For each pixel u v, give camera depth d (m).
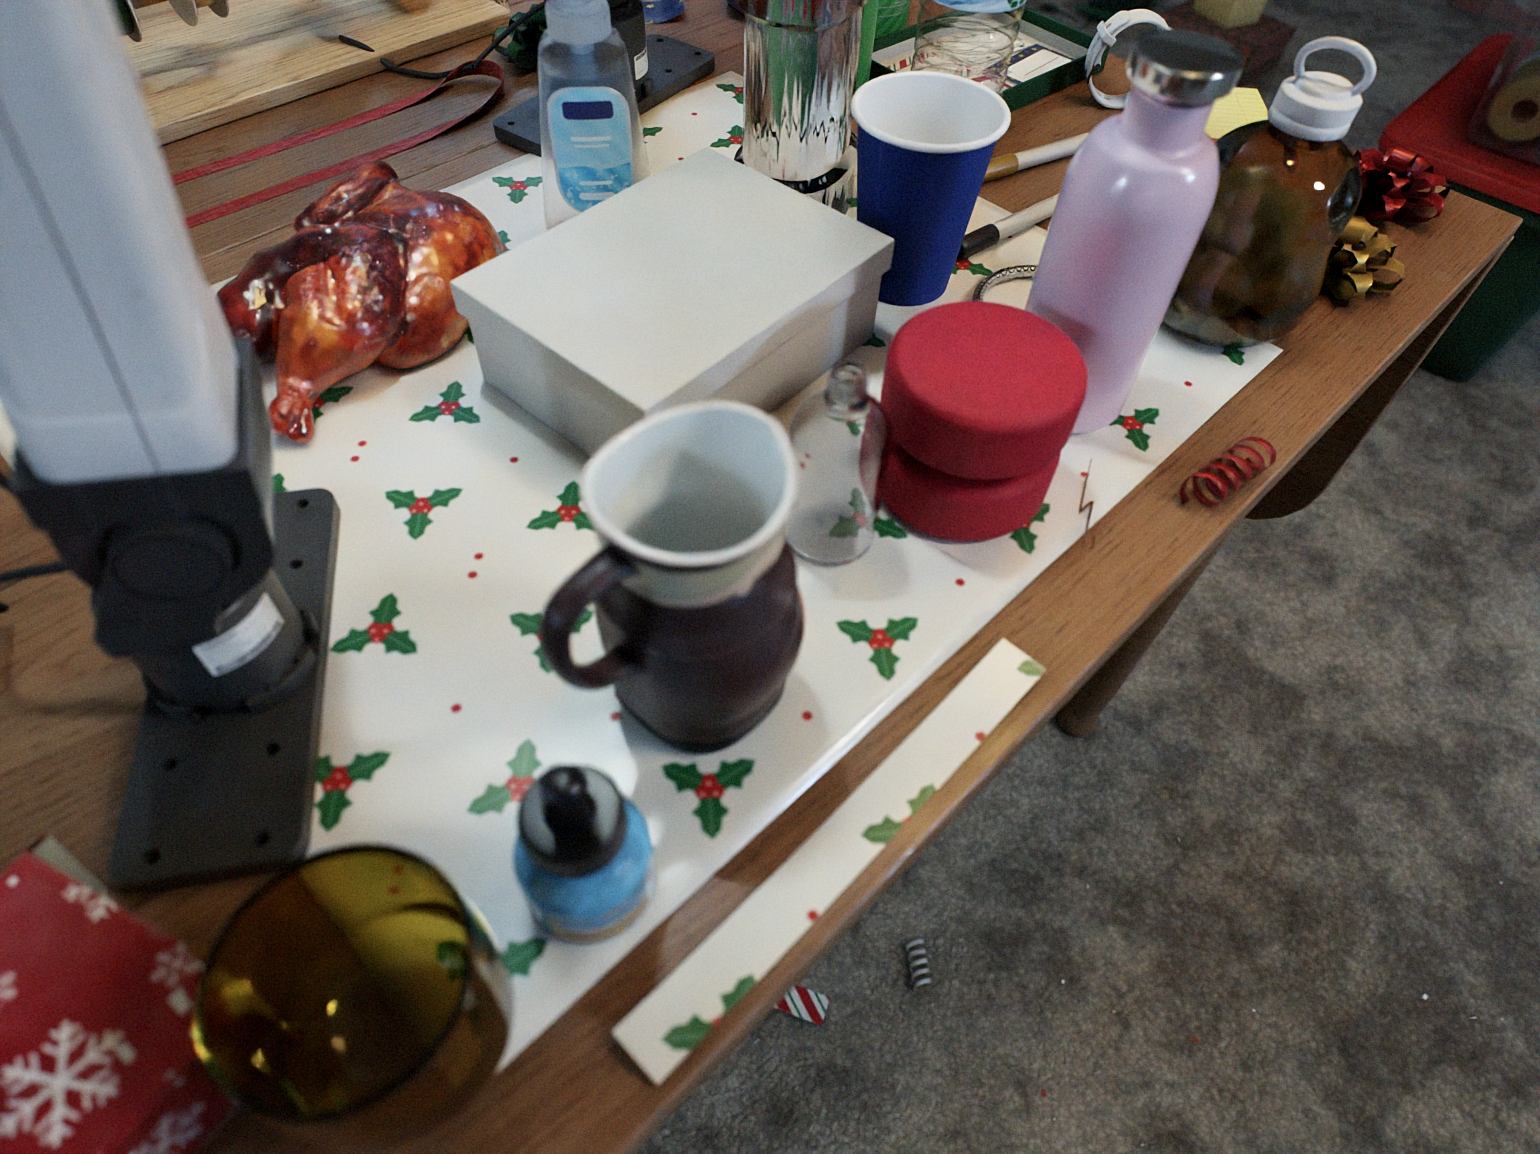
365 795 0.390
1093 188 0.432
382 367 0.551
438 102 0.744
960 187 0.534
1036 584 0.469
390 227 0.546
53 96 0.217
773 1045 1.034
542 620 0.308
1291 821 1.215
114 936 0.311
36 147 0.224
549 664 0.321
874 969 1.086
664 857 0.378
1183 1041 1.051
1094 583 0.471
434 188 0.669
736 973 0.350
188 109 0.697
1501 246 0.687
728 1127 0.985
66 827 0.378
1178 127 0.409
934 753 0.409
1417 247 0.663
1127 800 1.227
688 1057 0.334
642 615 0.336
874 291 0.550
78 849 0.372
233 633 0.367
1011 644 0.439
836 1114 0.995
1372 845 1.199
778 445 0.328
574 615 0.304
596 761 0.403
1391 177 0.668
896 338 0.452
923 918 1.123
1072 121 0.758
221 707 0.395
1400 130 1.592
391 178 0.604
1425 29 2.719
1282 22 2.475
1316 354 0.587
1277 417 0.550
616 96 0.545
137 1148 0.281
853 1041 1.039
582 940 0.349
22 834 0.375
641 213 0.536
